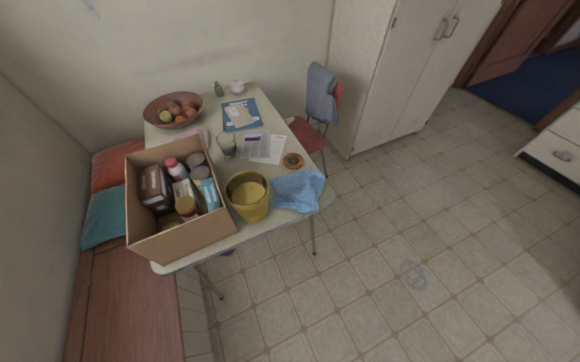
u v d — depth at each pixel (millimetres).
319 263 1408
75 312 890
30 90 1097
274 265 1410
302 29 1433
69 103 1205
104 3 983
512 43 2356
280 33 1395
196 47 1259
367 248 1458
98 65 1136
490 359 1087
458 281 1313
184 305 1015
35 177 987
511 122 2208
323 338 1164
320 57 1643
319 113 1433
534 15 2154
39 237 902
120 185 1191
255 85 1417
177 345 810
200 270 937
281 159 994
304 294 1299
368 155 1992
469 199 1665
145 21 1085
